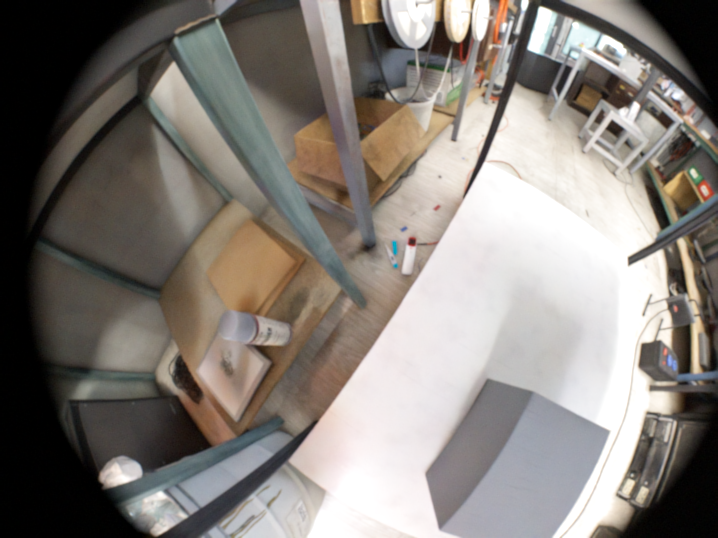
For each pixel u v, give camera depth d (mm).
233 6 135
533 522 118
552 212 578
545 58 1294
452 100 1037
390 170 582
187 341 455
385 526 353
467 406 368
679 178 550
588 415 302
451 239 543
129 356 421
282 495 258
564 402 335
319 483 295
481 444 243
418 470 309
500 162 1013
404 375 408
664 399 337
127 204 320
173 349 624
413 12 186
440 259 520
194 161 469
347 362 626
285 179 163
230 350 434
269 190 154
